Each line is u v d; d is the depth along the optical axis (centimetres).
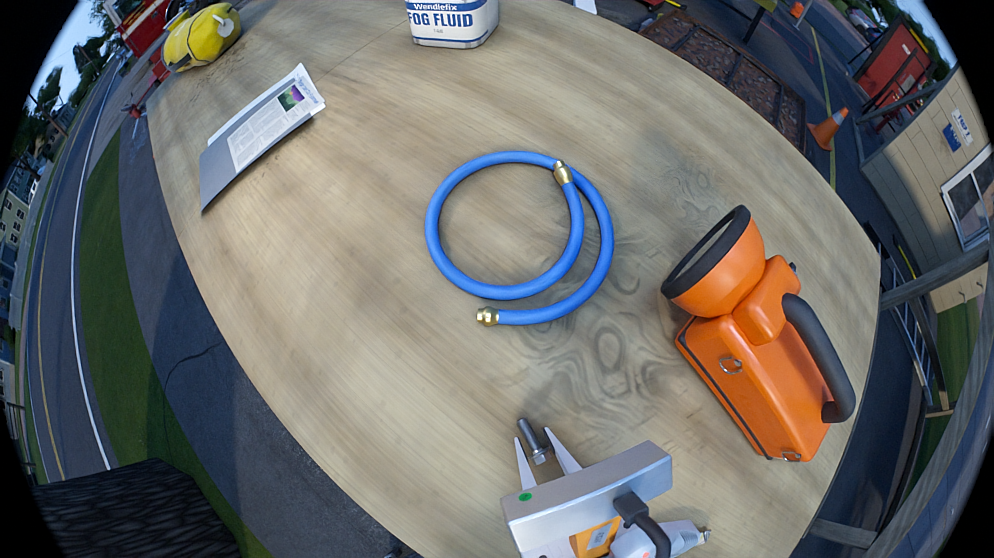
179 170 47.2
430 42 50.4
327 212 42.1
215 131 49.4
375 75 49.9
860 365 34.4
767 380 24.8
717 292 25.5
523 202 41.9
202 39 48.7
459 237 40.7
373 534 107.1
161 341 127.5
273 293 39.0
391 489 32.7
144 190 162.6
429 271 39.6
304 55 54.3
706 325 29.6
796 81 192.0
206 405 119.2
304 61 53.4
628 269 39.5
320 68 52.0
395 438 34.4
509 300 38.6
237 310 38.4
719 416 34.3
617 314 38.0
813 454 22.0
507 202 41.9
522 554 19.4
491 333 37.6
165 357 125.0
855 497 92.8
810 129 168.7
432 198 40.5
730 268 24.2
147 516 56.8
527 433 33.2
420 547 30.7
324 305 38.6
